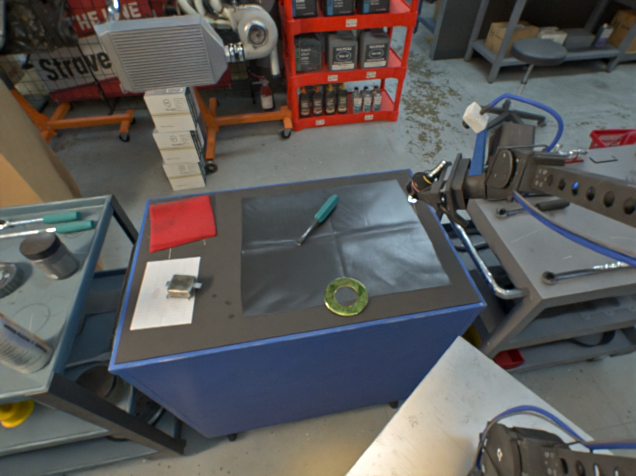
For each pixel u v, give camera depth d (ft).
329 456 4.285
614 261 2.771
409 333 2.609
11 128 5.038
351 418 4.566
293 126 8.998
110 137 8.943
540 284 2.630
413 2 7.270
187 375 2.458
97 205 3.207
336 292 2.509
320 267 2.657
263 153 8.461
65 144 8.742
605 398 4.720
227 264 2.683
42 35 6.849
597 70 11.455
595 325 3.602
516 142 1.811
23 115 6.104
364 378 3.290
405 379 3.579
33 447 2.824
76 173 7.973
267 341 2.282
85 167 8.119
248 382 2.796
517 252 2.835
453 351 2.241
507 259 2.910
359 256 2.726
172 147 6.736
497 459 1.460
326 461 4.250
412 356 3.043
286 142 8.768
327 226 2.938
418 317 2.399
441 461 1.843
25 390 2.039
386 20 7.503
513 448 1.357
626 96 10.285
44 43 6.954
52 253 2.485
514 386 2.096
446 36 11.439
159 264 2.683
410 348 2.872
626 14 11.070
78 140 8.857
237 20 6.131
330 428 4.489
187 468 4.208
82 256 2.822
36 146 5.895
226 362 2.406
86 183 7.737
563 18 11.684
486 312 3.705
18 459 3.790
